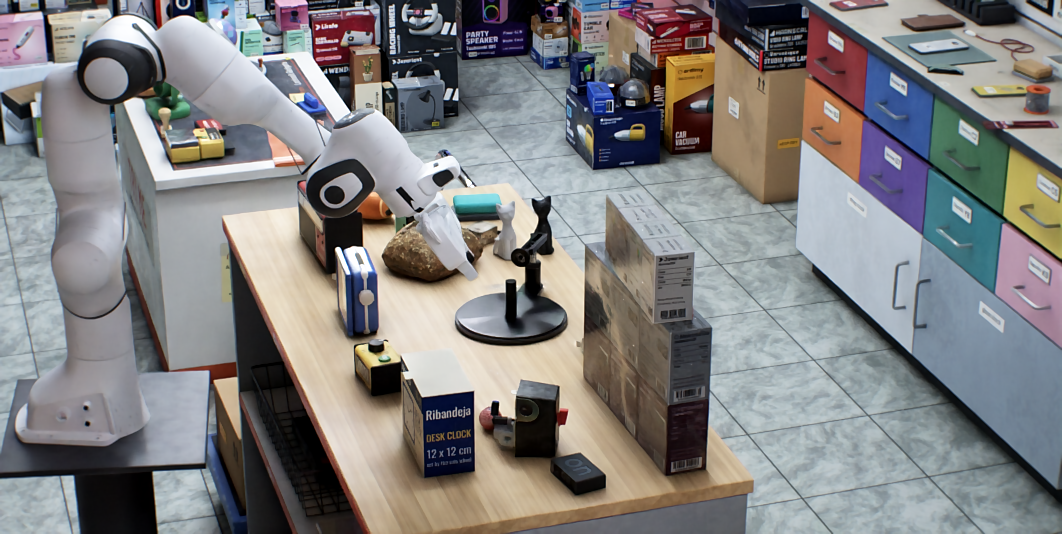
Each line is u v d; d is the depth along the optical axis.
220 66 3.167
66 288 3.256
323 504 3.867
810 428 5.217
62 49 7.046
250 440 4.342
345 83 7.131
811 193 5.900
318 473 3.773
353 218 3.841
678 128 6.959
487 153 7.008
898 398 5.365
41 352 5.614
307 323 3.681
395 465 3.211
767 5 6.366
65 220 3.316
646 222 3.172
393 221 4.111
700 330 3.092
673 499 3.139
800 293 5.967
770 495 4.911
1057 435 4.724
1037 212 4.692
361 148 3.224
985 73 5.130
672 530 3.162
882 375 5.486
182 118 5.523
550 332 3.625
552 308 3.707
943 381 5.249
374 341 3.456
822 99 5.747
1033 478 4.975
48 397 3.400
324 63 7.083
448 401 3.131
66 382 3.397
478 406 3.391
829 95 5.701
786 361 5.565
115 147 7.004
